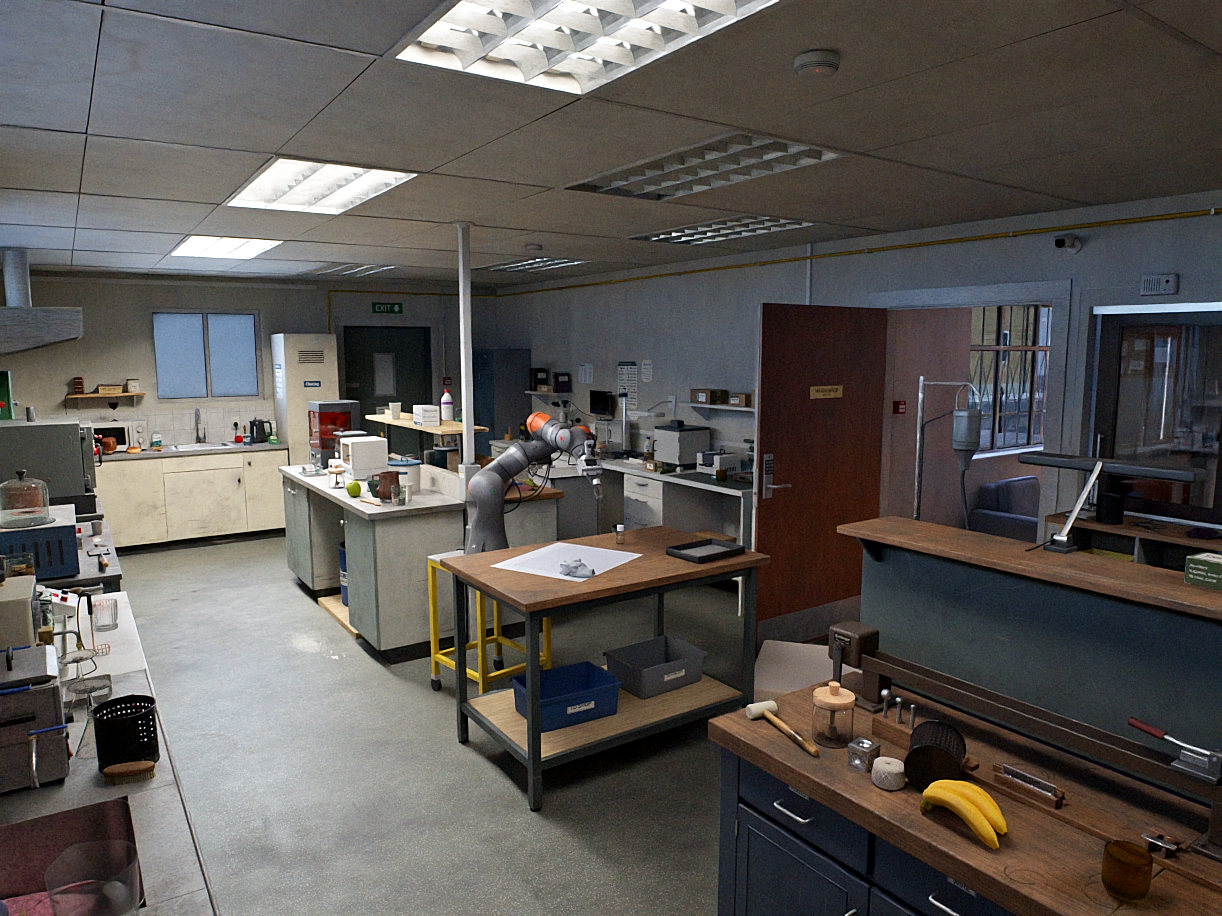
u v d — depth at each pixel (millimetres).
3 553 3572
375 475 4741
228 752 3616
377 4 1685
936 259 4741
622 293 7369
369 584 4624
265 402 8136
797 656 4363
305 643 4993
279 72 2093
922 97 2313
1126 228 3873
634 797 3264
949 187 3605
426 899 2642
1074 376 4130
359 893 2668
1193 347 3735
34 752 1525
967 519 2421
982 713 2170
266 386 8125
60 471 5324
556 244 5585
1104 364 4057
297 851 2894
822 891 1914
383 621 4596
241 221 4492
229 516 7526
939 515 6004
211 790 3296
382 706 4107
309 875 2759
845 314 4833
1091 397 4160
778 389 4587
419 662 4695
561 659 4744
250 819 3092
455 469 5144
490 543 4086
